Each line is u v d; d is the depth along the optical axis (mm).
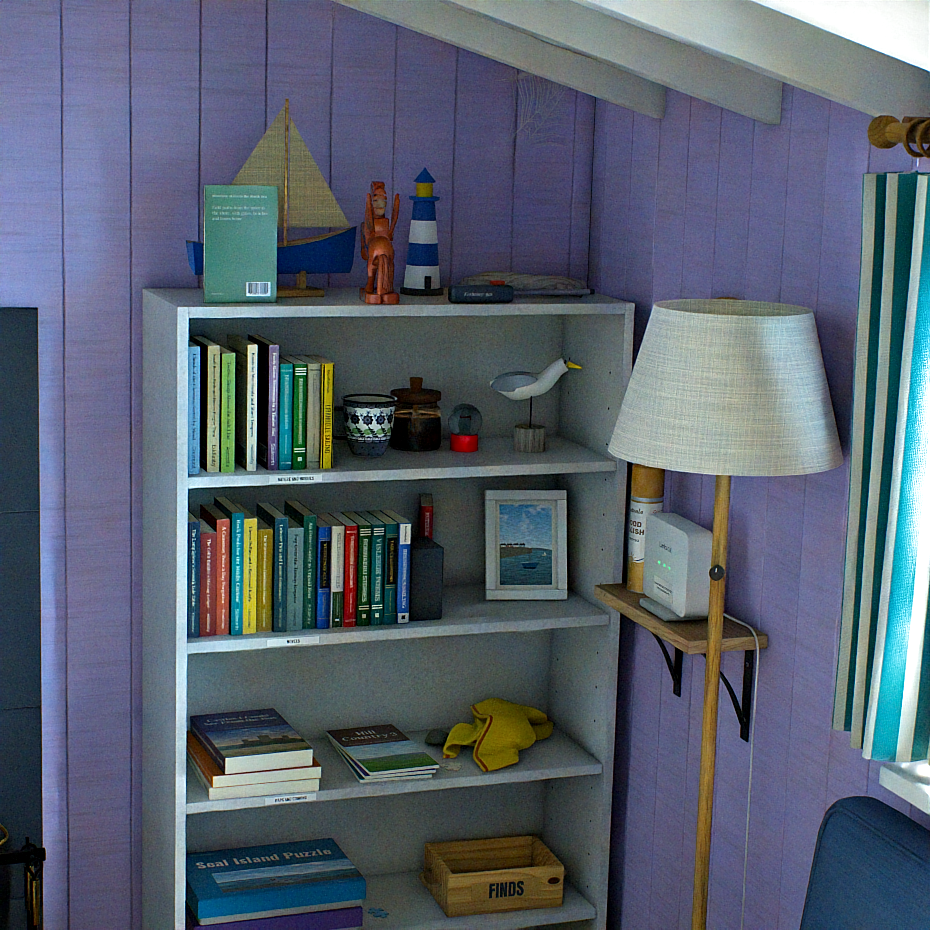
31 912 3367
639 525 3286
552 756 3580
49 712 3481
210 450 3228
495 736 3554
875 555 2430
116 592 3482
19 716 3431
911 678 2407
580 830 3659
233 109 3395
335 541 3326
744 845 3174
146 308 3362
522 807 3812
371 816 3705
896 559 2378
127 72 3322
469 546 3671
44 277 3338
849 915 2541
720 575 2819
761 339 2664
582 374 3574
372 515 3418
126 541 3471
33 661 3422
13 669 3412
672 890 3431
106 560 3465
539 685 3775
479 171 3569
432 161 3535
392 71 3479
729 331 2664
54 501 3414
